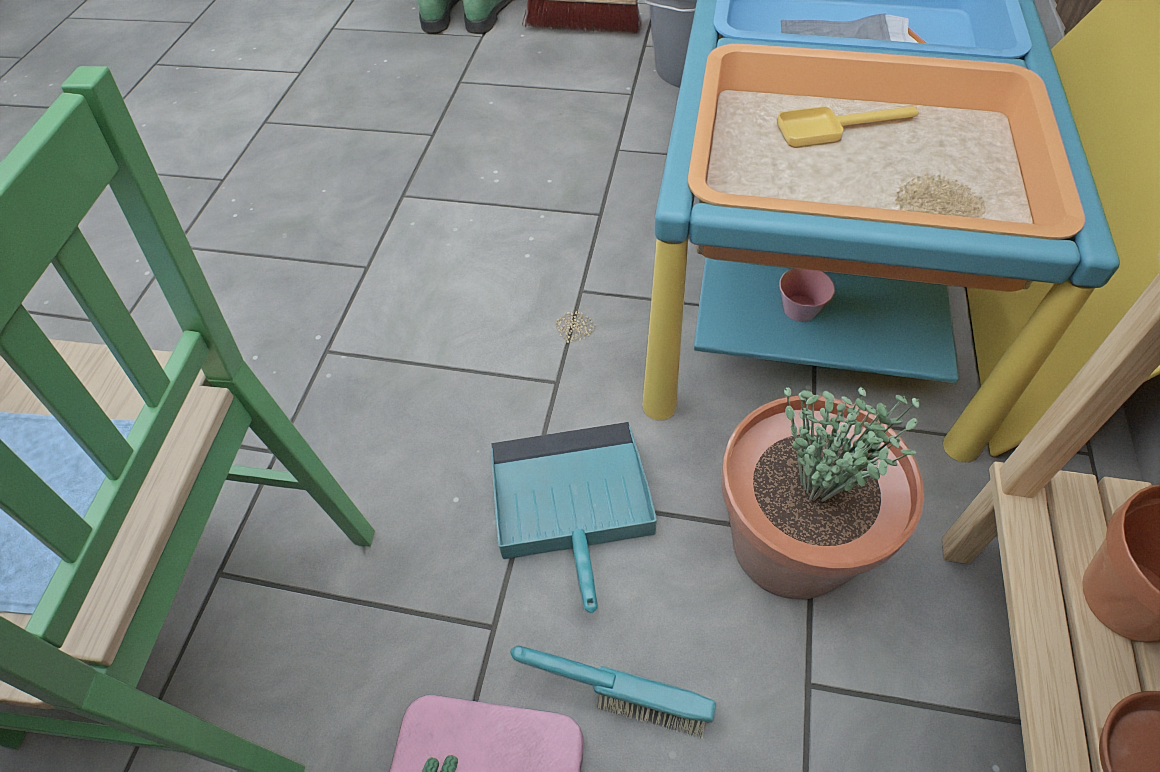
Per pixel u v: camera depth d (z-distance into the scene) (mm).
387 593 1156
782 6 1450
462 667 1084
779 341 1234
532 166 1745
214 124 1914
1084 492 957
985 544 1074
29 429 811
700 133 1039
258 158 1818
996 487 972
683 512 1211
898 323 1244
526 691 1060
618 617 1116
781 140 1126
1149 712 792
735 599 1123
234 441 867
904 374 1190
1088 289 910
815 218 934
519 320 1469
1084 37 1387
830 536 977
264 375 1420
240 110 1945
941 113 1147
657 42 1846
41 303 1566
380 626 1125
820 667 1059
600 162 1741
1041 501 953
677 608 1120
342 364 1425
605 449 1281
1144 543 868
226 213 1703
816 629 1091
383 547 1201
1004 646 1061
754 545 966
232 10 2266
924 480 1222
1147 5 1262
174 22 2253
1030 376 1052
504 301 1500
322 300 1527
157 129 1916
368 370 1414
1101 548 837
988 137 1108
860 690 1038
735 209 950
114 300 621
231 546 1219
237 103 1965
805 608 1110
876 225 922
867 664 1058
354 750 1024
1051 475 908
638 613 1118
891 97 1165
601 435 1299
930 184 1045
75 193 547
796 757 992
